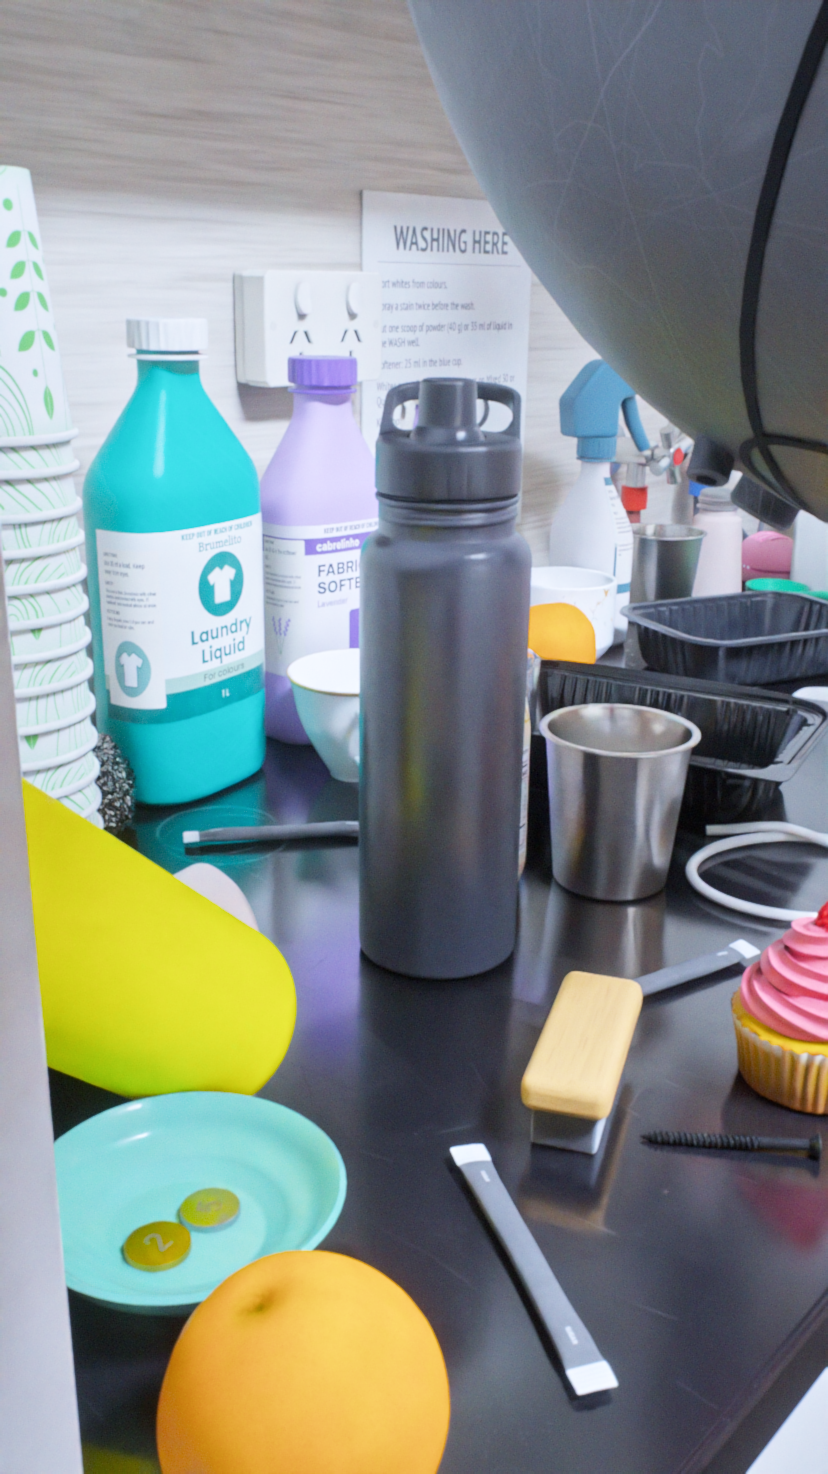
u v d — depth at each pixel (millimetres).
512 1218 430
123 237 833
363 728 570
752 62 56
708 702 854
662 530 1231
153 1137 446
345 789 805
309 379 819
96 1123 439
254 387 941
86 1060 419
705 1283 413
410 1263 419
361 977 590
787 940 503
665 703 868
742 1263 422
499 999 574
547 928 637
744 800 740
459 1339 389
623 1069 524
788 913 645
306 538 828
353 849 721
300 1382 296
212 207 879
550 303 1175
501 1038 544
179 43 831
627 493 1277
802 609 1122
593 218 72
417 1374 311
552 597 1033
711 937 632
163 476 711
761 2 54
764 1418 382
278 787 806
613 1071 473
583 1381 370
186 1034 435
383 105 972
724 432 81
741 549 1372
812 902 669
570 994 520
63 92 780
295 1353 300
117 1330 390
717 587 1262
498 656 543
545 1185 456
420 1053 533
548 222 77
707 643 976
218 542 747
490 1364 381
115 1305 367
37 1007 199
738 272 66
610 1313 400
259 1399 294
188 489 721
